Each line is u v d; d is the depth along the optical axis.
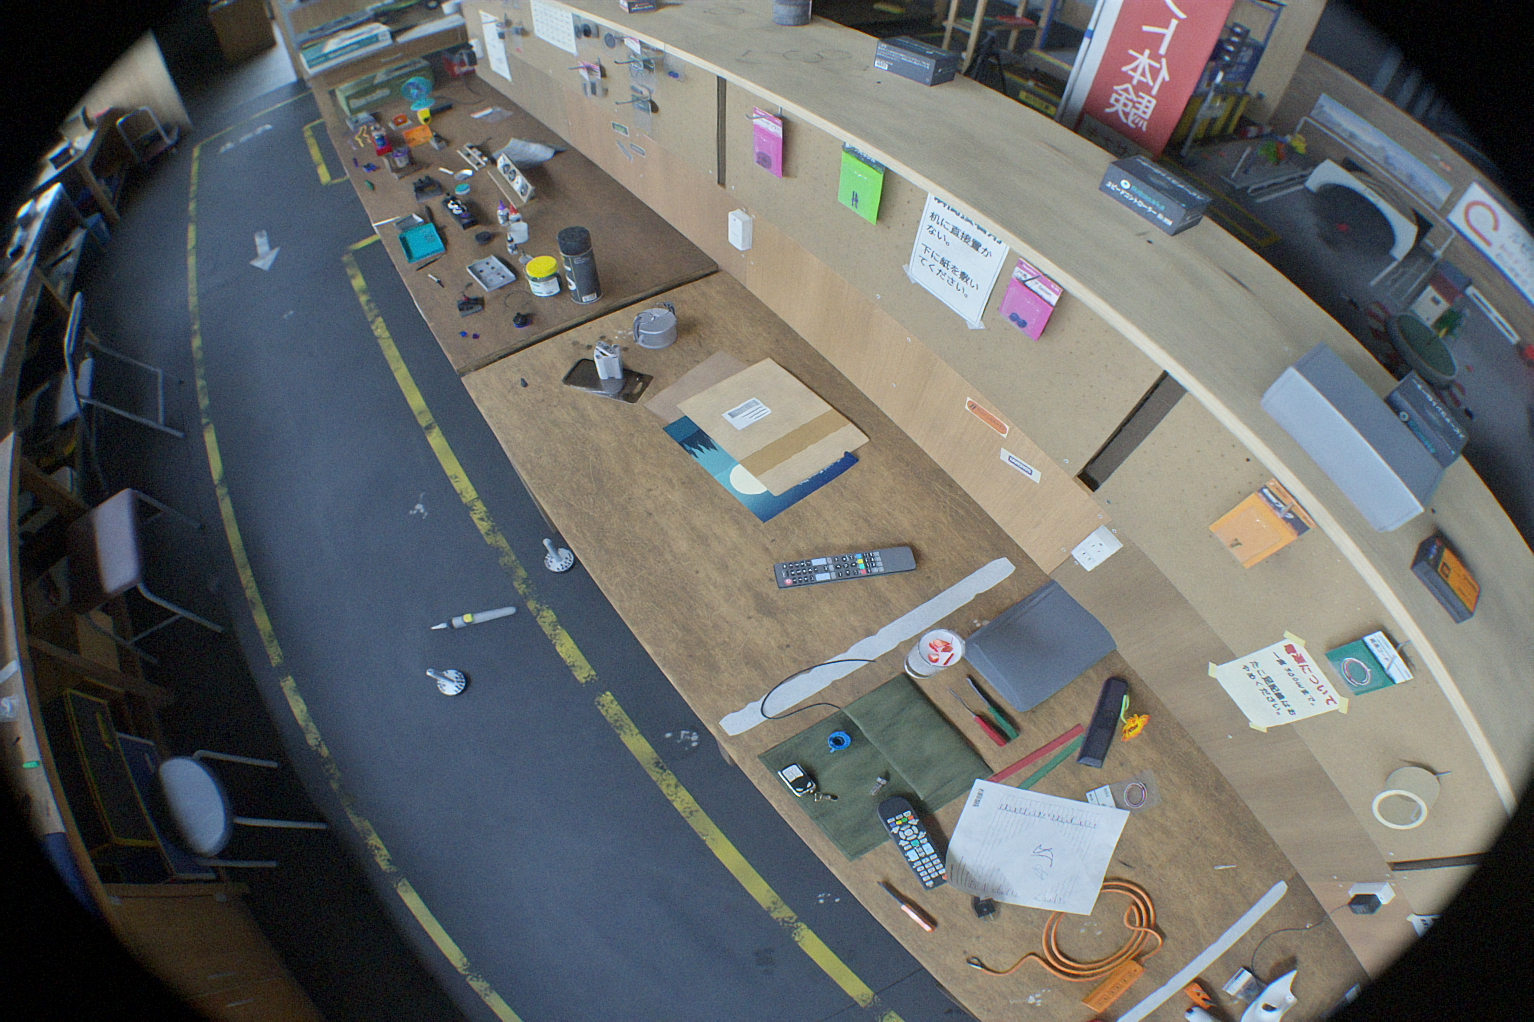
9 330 1.559
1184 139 3.586
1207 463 0.765
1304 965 0.789
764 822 1.663
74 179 3.151
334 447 2.180
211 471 2.118
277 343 2.427
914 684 1.110
